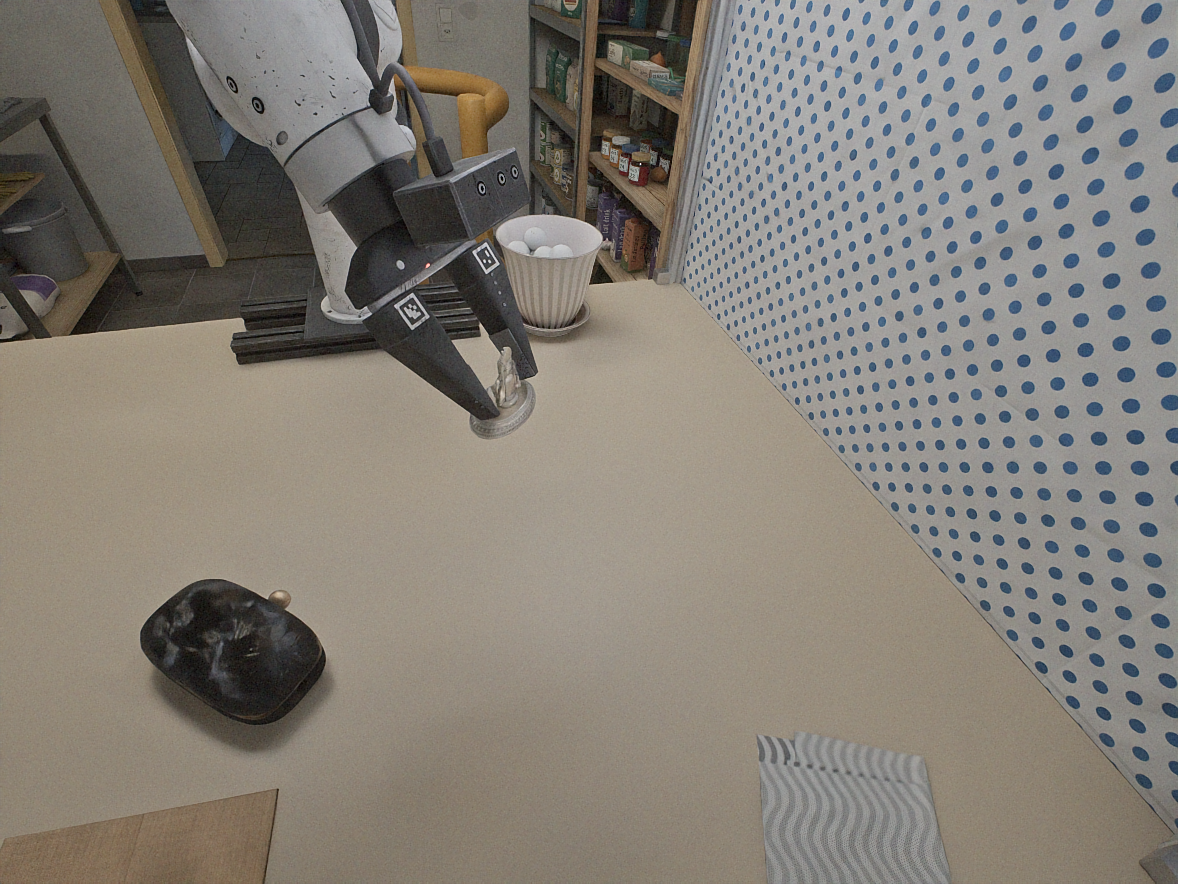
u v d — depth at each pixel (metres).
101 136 2.341
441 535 0.668
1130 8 0.416
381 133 0.310
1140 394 0.458
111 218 2.559
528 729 0.513
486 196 0.297
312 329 0.893
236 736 0.488
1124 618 0.497
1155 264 0.432
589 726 0.519
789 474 0.793
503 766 0.488
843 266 0.755
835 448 0.834
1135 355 0.456
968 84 0.548
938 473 0.666
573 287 0.938
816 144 0.761
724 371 0.975
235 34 0.271
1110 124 0.443
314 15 0.286
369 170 0.312
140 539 0.630
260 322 0.954
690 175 1.048
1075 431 0.512
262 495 0.692
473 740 0.502
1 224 1.998
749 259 0.959
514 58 2.638
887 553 0.700
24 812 0.431
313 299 0.963
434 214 0.291
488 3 2.457
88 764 0.461
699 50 1.247
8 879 0.397
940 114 0.582
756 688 0.558
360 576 0.618
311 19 0.284
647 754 0.504
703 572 0.658
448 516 0.690
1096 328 0.480
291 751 0.483
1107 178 0.452
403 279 0.332
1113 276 0.461
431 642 0.568
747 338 1.007
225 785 0.459
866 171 0.689
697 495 0.749
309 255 3.016
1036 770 0.516
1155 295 0.436
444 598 0.606
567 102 2.399
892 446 0.728
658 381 0.937
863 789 0.491
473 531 0.676
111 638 0.542
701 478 0.774
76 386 0.817
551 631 0.587
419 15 2.410
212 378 0.854
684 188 1.072
